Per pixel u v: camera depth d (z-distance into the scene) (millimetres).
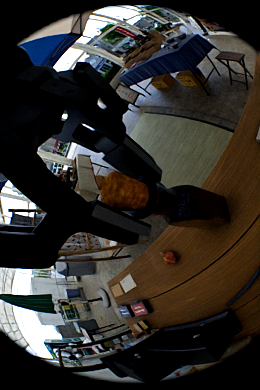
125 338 572
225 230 189
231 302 111
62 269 1768
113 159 71
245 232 160
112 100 55
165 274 272
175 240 278
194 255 229
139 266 350
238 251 155
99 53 2580
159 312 238
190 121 1079
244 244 149
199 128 989
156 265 302
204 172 923
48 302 992
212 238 208
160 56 568
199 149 980
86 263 2159
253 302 70
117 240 54
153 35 419
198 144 992
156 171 74
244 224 159
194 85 983
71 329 1568
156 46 568
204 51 371
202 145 957
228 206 194
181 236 268
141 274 335
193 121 1048
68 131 53
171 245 283
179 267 248
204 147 939
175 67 656
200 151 970
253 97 118
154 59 650
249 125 153
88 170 1716
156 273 294
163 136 1375
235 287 127
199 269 208
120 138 63
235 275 140
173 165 1200
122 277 402
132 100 1892
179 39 369
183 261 245
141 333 215
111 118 54
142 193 65
